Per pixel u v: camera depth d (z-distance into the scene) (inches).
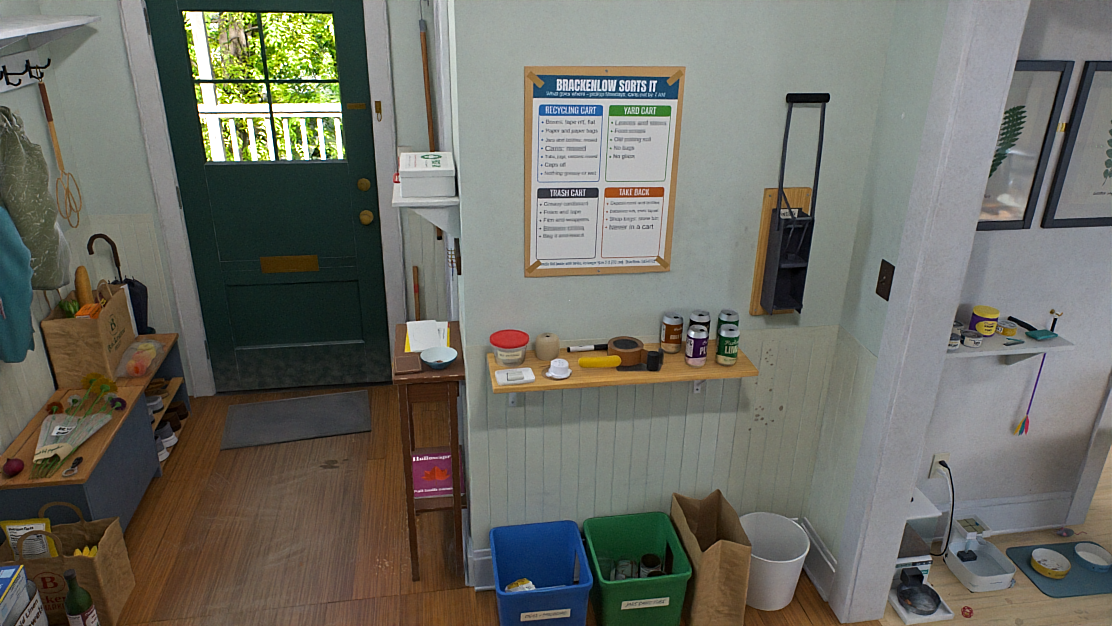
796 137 93.81
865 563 103.44
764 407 108.77
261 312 156.11
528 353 97.87
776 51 89.25
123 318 134.88
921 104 85.74
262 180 145.61
